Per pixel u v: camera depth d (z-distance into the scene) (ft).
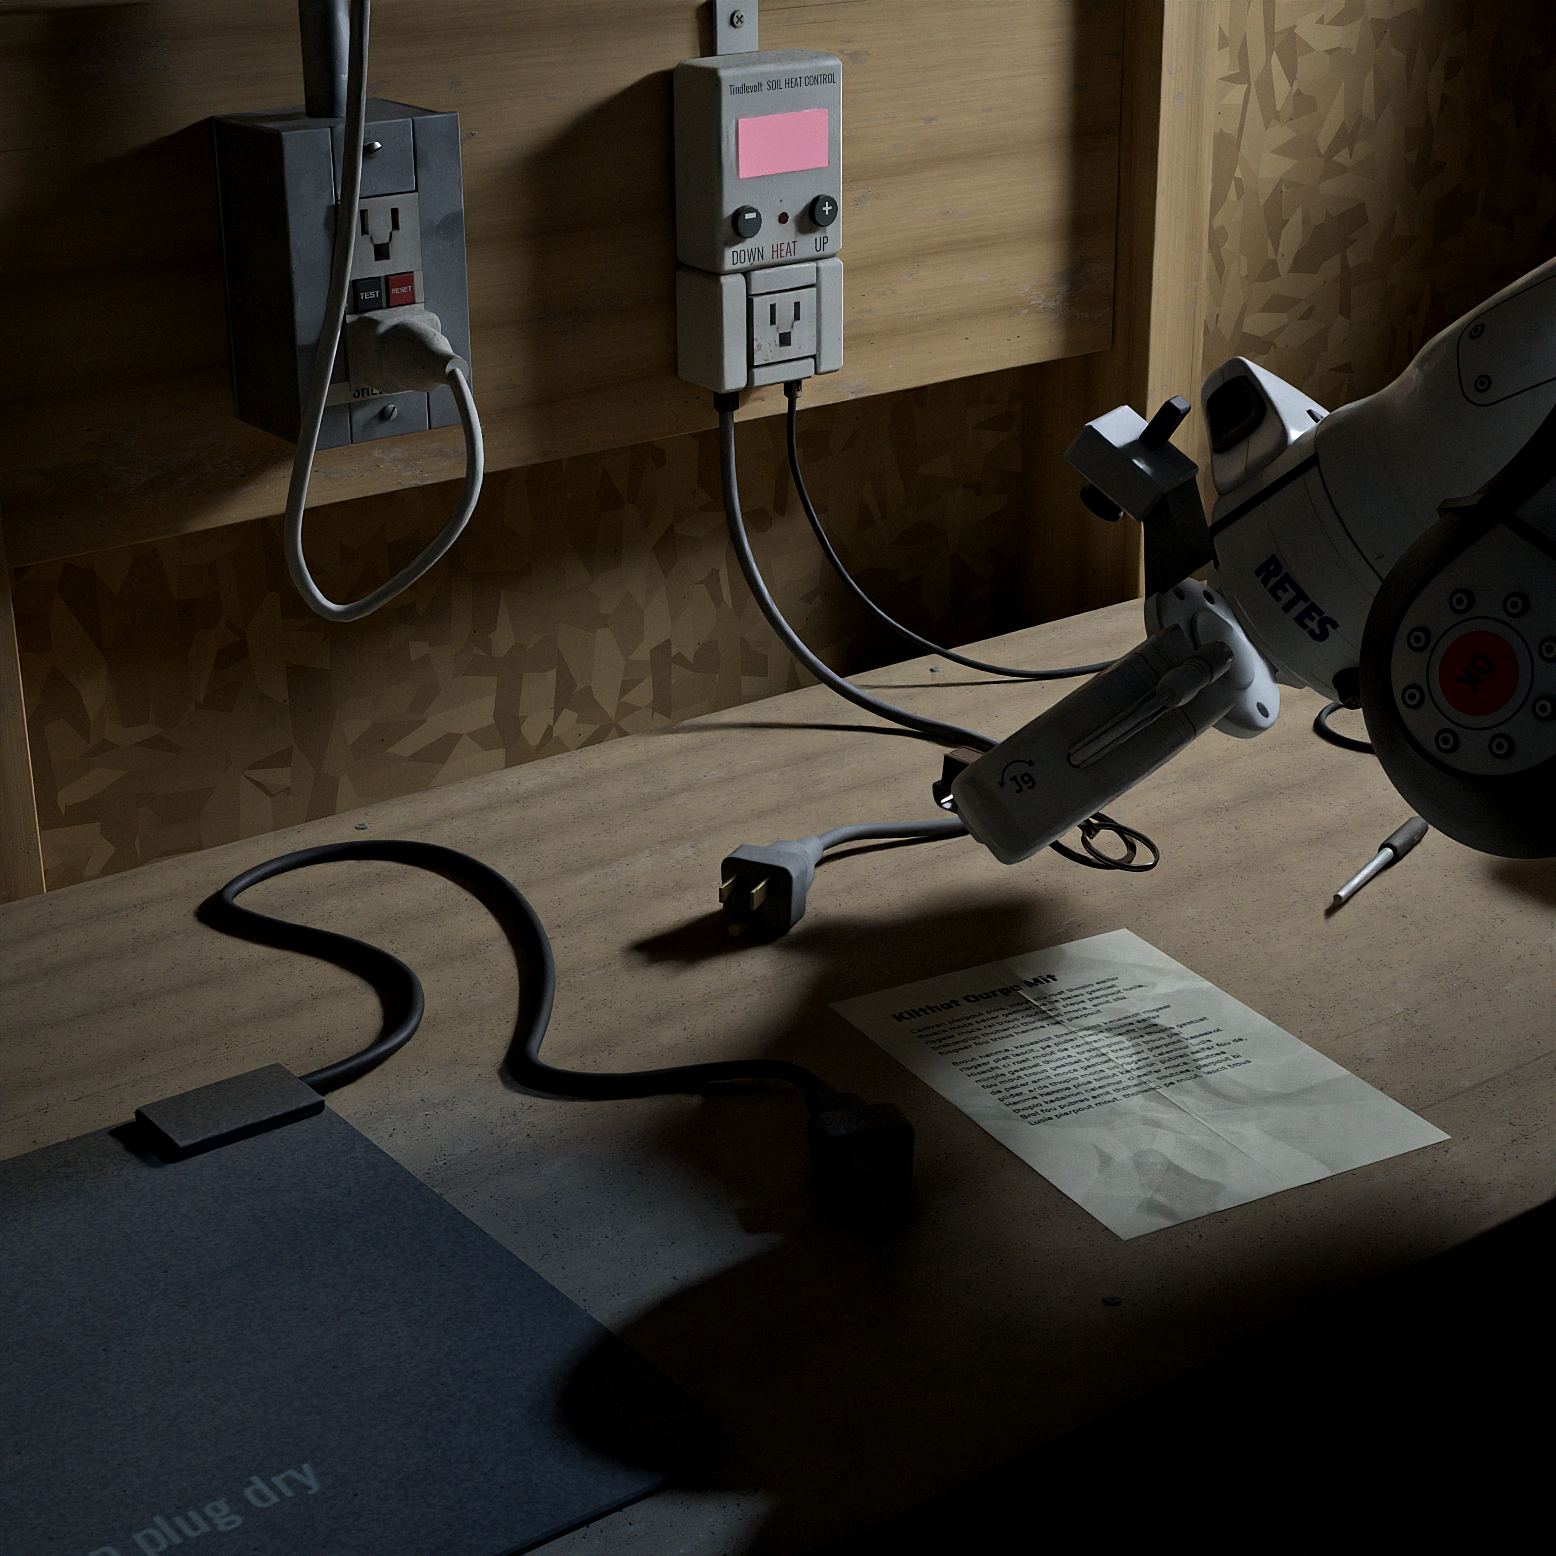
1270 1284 2.647
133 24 3.319
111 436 3.459
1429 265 5.185
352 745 4.064
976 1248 2.710
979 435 4.628
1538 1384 3.009
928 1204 2.786
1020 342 4.332
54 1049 3.106
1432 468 2.862
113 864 3.883
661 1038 3.121
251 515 3.610
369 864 3.571
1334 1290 2.637
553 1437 2.410
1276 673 3.256
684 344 3.909
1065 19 4.192
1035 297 4.323
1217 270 4.851
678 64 3.780
